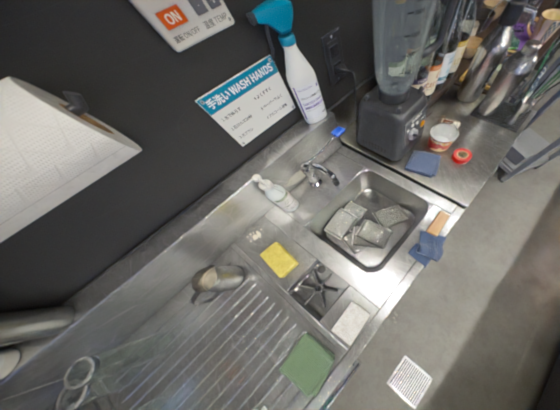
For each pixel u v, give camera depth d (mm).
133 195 353
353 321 432
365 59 590
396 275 486
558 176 1477
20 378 344
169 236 418
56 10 200
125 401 424
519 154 1313
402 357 1082
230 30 313
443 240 508
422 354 1081
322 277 540
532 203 1402
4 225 192
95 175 222
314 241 541
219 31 304
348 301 469
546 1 986
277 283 502
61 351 371
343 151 671
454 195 567
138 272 391
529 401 967
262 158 492
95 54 234
